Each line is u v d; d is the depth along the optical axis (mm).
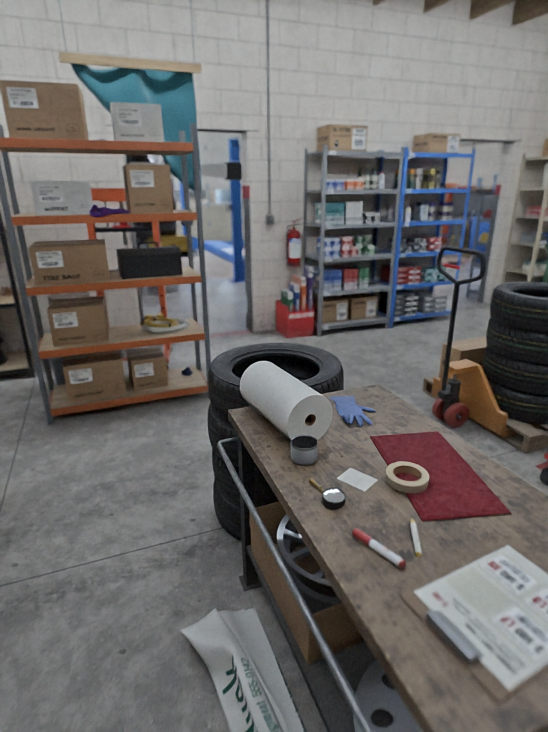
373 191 4759
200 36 4139
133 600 1857
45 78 3838
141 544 2149
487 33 5123
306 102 4666
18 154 3945
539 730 686
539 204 6214
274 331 5330
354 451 1410
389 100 4973
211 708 1469
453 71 5128
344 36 4586
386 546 1036
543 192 6170
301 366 2388
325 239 4769
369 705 1243
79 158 4117
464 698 727
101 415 3377
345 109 4833
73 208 2926
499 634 826
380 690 1275
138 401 3420
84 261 3014
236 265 8077
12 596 1879
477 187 11978
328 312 5157
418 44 4883
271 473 1304
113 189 3789
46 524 2281
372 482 1259
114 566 2025
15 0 3608
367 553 1017
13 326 4379
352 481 1264
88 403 3297
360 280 5089
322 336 5140
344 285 5034
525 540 1051
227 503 2132
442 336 5113
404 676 761
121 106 2838
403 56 4868
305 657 1382
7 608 1825
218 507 2195
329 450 1417
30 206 4104
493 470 1311
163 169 3030
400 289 5639
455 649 799
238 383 1873
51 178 4090
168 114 3595
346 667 1365
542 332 2777
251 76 4401
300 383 1487
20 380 4006
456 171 12804
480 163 11995
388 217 5241
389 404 1714
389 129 5084
